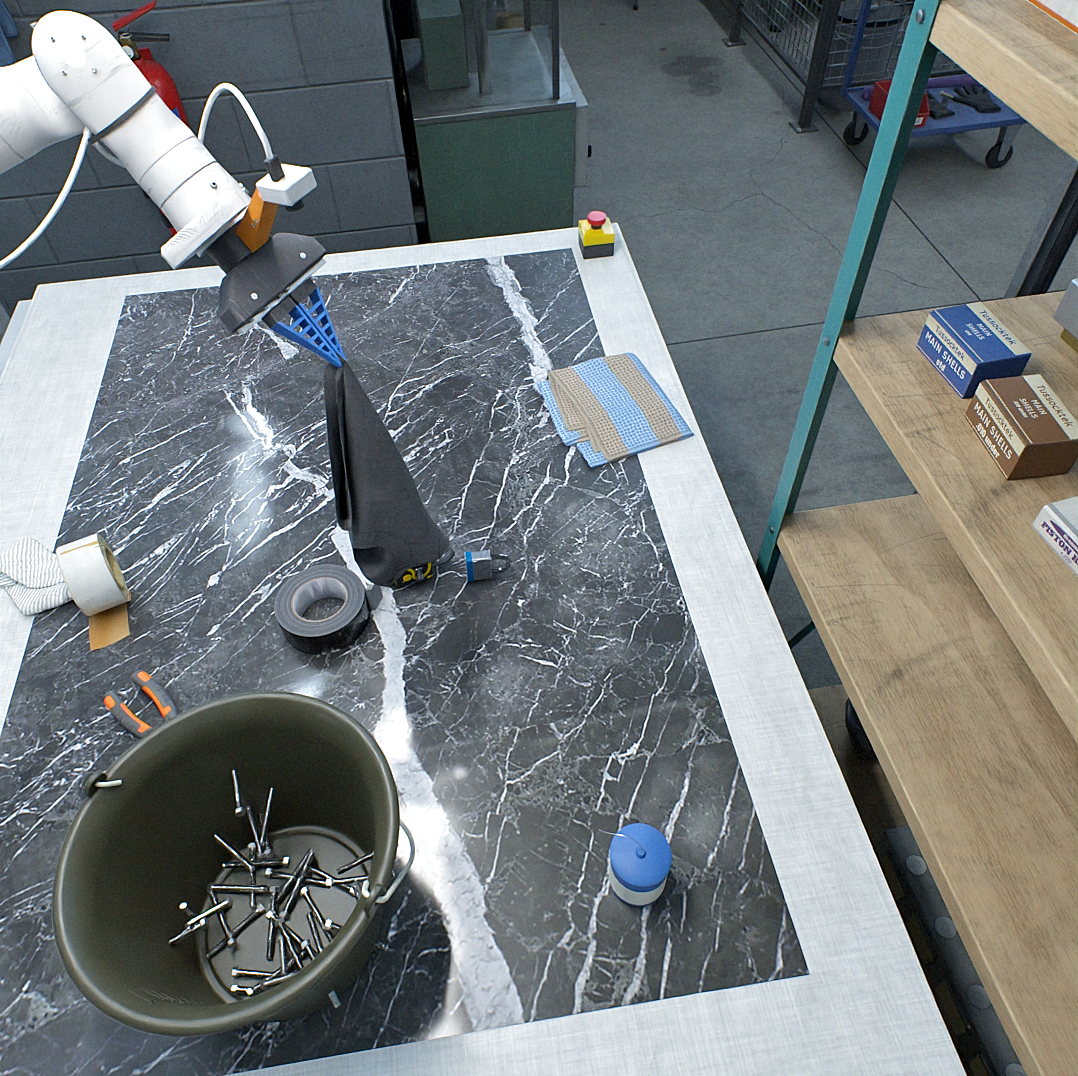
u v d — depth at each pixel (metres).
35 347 1.719
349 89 2.232
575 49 4.359
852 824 1.034
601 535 1.343
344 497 1.064
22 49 2.058
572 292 1.777
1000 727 1.088
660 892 0.970
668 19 4.570
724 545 1.321
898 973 0.928
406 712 1.152
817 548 1.286
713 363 2.709
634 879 0.923
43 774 1.116
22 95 0.742
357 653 1.216
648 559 1.308
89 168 2.279
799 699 1.144
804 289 2.944
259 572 1.320
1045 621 0.764
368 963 0.953
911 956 0.938
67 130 0.783
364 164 2.385
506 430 1.511
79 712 1.173
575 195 3.420
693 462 1.442
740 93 3.955
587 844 1.028
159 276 1.870
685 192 3.400
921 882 1.434
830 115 3.777
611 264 1.839
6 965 0.968
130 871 0.874
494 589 1.281
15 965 0.967
